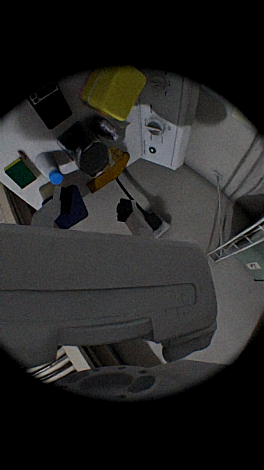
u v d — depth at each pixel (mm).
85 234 97
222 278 581
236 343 484
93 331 62
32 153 403
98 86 303
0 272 68
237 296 547
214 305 110
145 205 750
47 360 57
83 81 332
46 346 59
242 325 505
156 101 440
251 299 532
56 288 75
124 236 109
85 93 337
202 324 98
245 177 556
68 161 501
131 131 568
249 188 570
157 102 442
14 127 320
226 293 558
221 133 520
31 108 312
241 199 642
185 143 554
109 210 770
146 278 99
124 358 529
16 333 56
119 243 104
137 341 546
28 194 492
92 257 91
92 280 85
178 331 89
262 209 572
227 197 702
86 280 83
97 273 88
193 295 110
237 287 559
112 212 763
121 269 95
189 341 103
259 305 517
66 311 74
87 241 95
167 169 811
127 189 800
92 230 743
